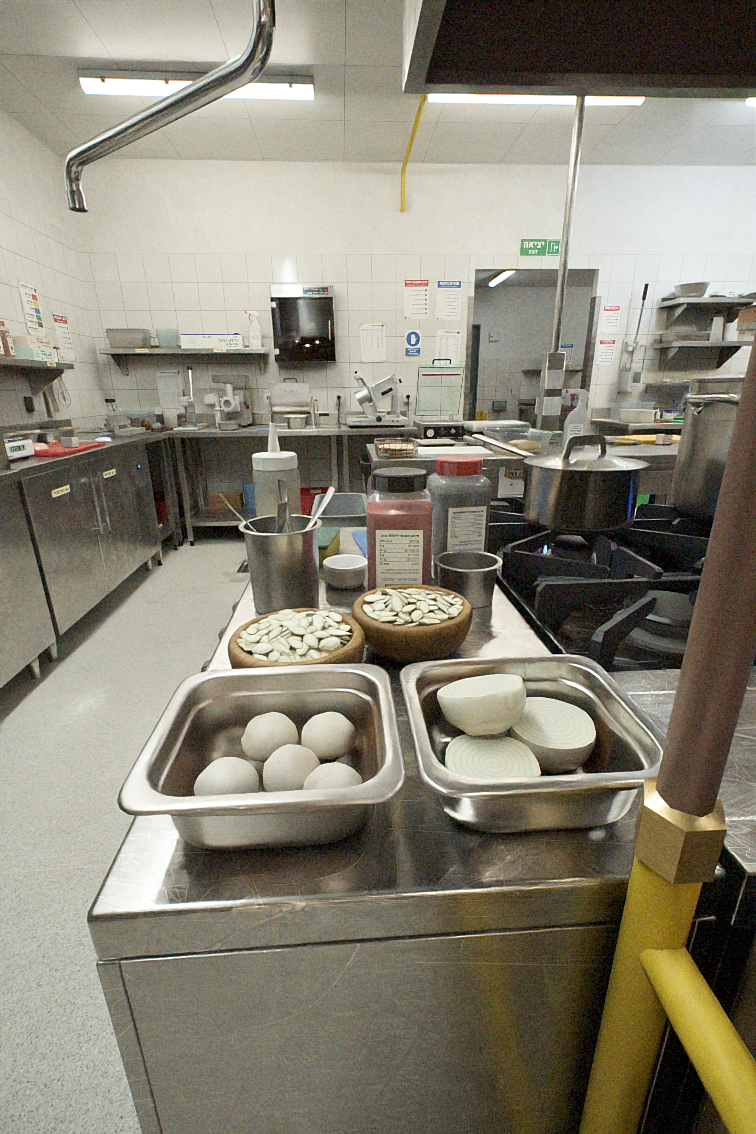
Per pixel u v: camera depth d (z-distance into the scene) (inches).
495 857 13.39
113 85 111.00
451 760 14.72
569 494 35.77
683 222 166.33
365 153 149.27
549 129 136.96
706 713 9.44
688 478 40.22
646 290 167.94
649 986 11.74
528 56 55.86
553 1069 15.20
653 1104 16.14
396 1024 14.05
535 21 54.92
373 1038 14.19
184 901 12.35
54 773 67.56
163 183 153.91
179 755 14.75
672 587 34.54
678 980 10.73
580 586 27.57
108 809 61.63
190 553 157.73
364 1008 13.75
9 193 126.39
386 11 93.67
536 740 15.52
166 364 170.44
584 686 17.45
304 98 115.13
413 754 17.16
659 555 41.09
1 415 120.16
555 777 12.50
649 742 14.05
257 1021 13.64
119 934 12.26
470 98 116.22
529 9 54.56
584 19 55.14
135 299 163.56
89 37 99.97
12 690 86.45
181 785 14.60
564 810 13.38
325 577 31.64
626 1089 13.01
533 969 13.66
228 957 12.76
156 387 172.61
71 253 154.47
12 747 72.62
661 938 11.21
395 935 12.91
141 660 95.47
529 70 56.27
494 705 14.93
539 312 313.20
